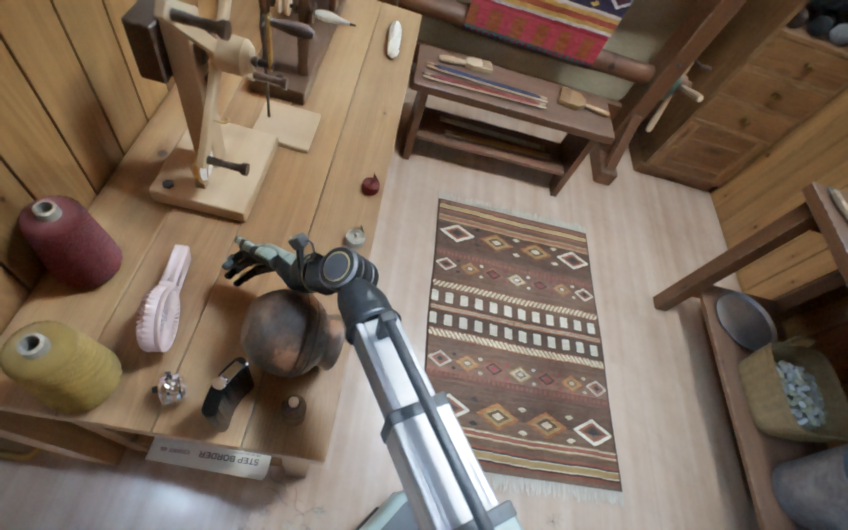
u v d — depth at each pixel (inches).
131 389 27.24
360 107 45.29
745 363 64.70
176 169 34.55
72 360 22.22
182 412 27.27
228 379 24.19
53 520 44.83
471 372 63.82
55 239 25.05
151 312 25.75
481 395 62.39
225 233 34.26
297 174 38.90
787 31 68.77
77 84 28.77
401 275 69.65
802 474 53.79
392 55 49.89
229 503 49.09
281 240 35.13
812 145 78.90
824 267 72.08
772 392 59.18
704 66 73.35
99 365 24.51
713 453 66.70
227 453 44.21
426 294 68.96
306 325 26.15
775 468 58.53
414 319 66.23
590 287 77.41
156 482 48.48
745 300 73.83
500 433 60.24
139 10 25.19
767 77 75.08
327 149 41.26
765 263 82.65
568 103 73.70
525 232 80.42
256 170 36.35
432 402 18.48
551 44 76.50
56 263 26.65
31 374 21.16
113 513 46.25
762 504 55.74
